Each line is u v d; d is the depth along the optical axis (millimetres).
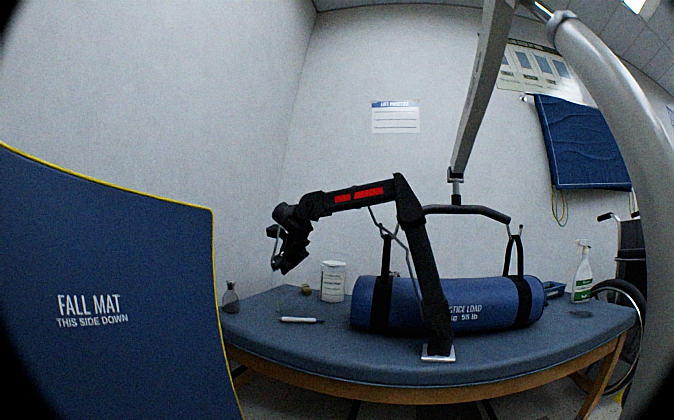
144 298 225
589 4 579
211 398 258
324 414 588
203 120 663
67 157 203
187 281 332
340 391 392
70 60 149
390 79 1247
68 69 153
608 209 711
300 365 400
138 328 191
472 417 461
